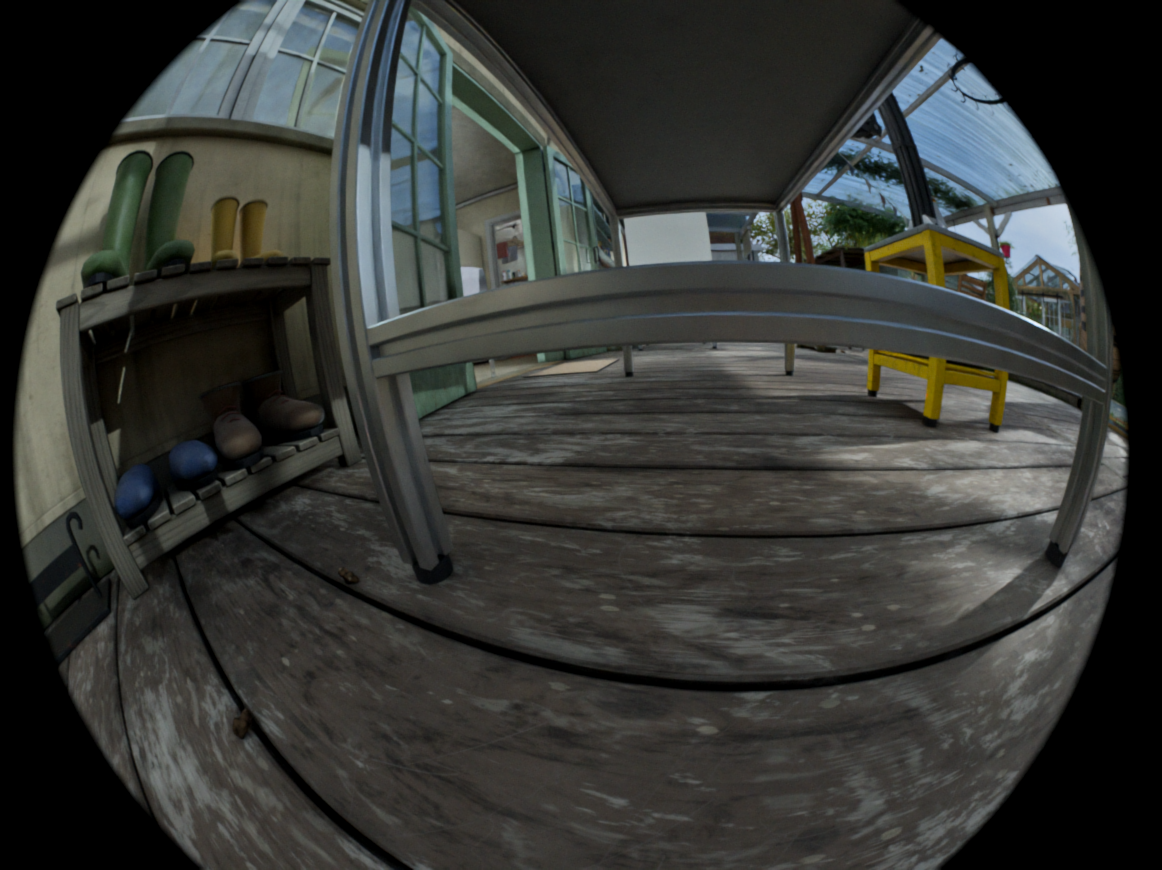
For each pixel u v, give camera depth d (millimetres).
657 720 135
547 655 189
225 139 235
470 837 74
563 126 523
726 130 503
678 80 344
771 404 732
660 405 814
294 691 137
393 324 176
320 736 111
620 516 344
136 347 227
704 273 120
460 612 229
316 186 600
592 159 710
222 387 398
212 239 306
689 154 657
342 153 141
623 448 542
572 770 113
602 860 64
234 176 332
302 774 81
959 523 189
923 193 325
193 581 221
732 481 385
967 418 465
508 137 1873
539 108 421
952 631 101
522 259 6711
